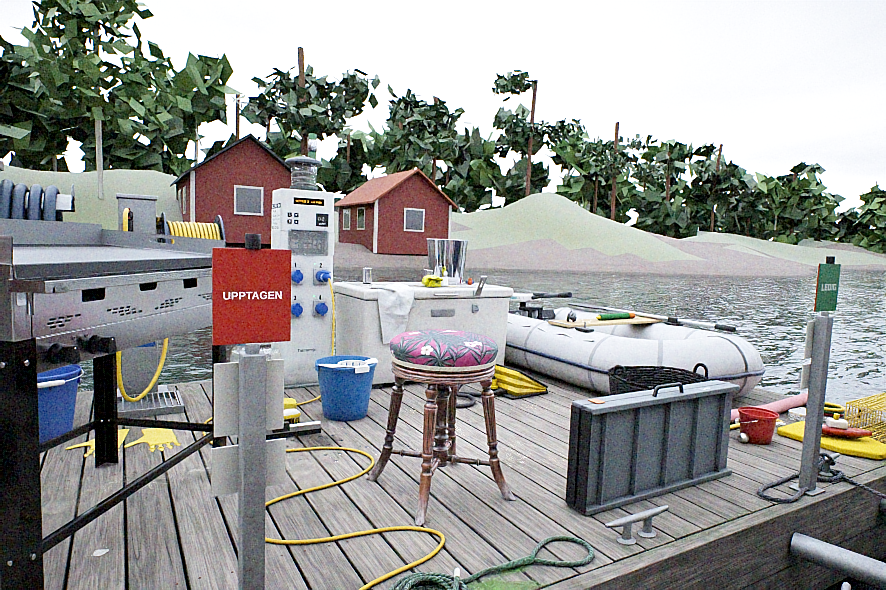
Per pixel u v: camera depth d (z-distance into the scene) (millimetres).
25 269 1076
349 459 2091
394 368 1769
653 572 1478
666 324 3699
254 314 956
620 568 1442
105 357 1943
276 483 1030
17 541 1099
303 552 1463
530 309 4266
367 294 2974
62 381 2127
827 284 1890
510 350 3680
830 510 1936
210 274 1617
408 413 2679
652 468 1881
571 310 4321
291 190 2969
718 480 2029
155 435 2256
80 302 1227
